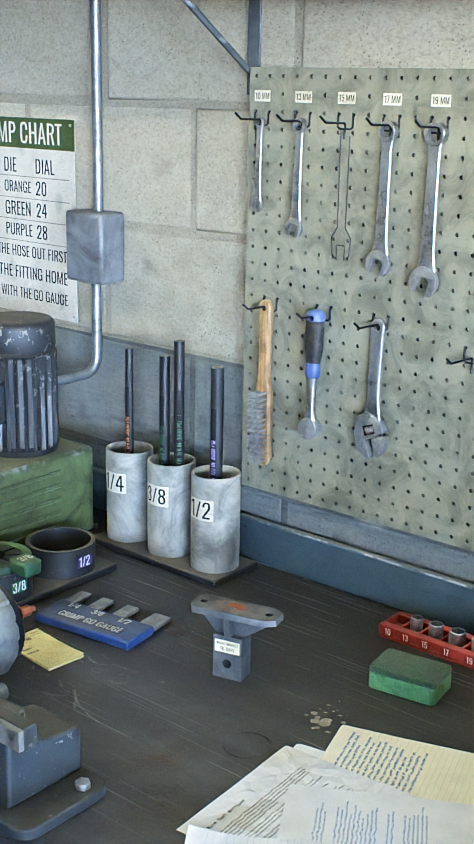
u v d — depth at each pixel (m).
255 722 1.469
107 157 2.024
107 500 2.008
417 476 1.715
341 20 1.668
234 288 1.900
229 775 1.356
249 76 1.784
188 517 1.936
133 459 1.961
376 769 1.370
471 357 1.609
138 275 2.034
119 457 1.962
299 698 1.528
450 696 1.540
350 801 1.305
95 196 2.017
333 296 1.746
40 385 1.930
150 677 1.575
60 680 1.563
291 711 1.496
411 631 1.677
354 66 1.670
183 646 1.663
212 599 1.582
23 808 1.264
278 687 1.555
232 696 1.530
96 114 1.978
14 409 1.923
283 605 1.799
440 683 1.520
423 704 1.519
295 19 1.720
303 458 1.847
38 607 1.777
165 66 1.897
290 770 1.365
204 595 1.593
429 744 1.423
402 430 1.715
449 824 1.267
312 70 1.688
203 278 1.939
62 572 1.846
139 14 1.910
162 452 1.935
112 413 2.149
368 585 1.814
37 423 1.943
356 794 1.318
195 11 1.654
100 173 2.007
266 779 1.347
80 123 2.050
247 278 1.845
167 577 1.893
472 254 1.589
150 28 1.901
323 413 1.803
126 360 1.948
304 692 1.543
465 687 1.563
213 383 1.827
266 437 1.867
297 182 1.731
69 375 2.048
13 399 1.918
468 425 1.642
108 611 1.768
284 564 1.918
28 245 2.193
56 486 1.960
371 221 1.676
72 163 2.072
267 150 1.769
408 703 1.520
